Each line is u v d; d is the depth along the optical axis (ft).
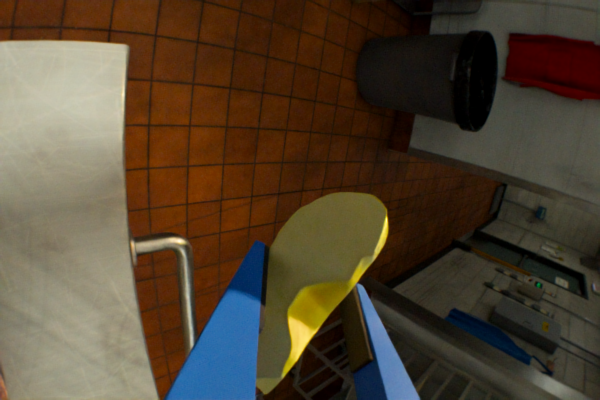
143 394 0.783
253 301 0.231
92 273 0.584
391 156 6.796
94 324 0.617
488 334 6.764
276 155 4.528
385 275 8.927
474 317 7.770
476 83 4.684
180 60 3.044
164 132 3.245
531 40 3.883
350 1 4.346
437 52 3.811
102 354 0.651
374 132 6.026
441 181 9.572
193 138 3.529
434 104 4.205
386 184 7.061
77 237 0.539
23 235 0.452
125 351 0.700
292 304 0.272
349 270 0.242
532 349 6.411
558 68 3.645
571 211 15.121
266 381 0.267
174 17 2.784
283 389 7.298
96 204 0.550
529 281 9.268
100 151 0.522
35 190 0.449
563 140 3.921
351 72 4.970
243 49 3.514
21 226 0.445
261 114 4.081
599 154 3.486
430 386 6.402
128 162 3.067
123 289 0.651
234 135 3.914
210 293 4.555
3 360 0.451
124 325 0.679
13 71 0.349
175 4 2.724
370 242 0.237
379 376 0.239
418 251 10.250
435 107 4.245
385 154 6.590
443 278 9.898
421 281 9.531
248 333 0.203
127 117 2.883
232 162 4.045
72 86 0.439
